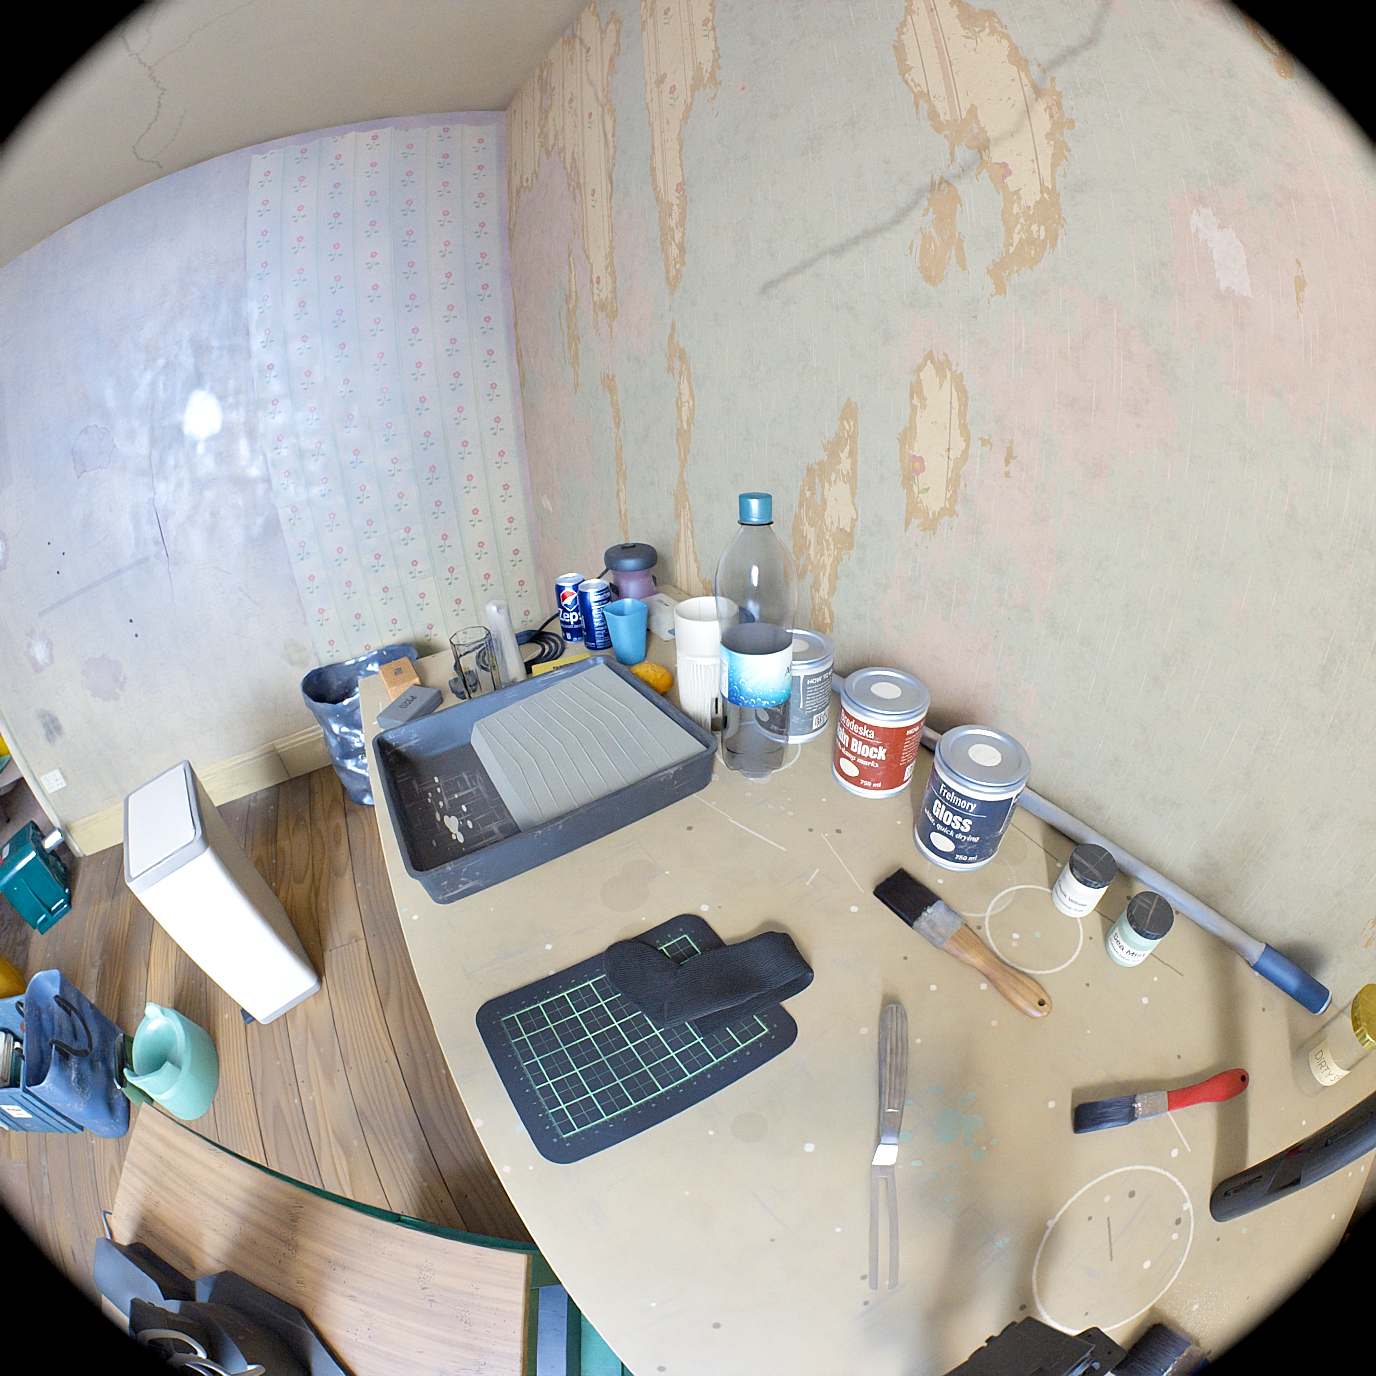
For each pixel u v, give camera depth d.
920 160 0.418
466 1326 0.161
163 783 0.958
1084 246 0.332
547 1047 0.387
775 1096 0.345
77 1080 0.420
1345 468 0.192
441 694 0.873
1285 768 0.316
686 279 0.878
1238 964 0.318
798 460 0.834
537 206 1.266
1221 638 0.369
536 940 0.491
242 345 1.200
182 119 0.405
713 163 0.680
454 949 0.476
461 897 0.527
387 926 1.335
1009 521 0.564
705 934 0.492
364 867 1.527
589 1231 0.243
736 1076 0.362
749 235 0.706
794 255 0.658
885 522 0.732
